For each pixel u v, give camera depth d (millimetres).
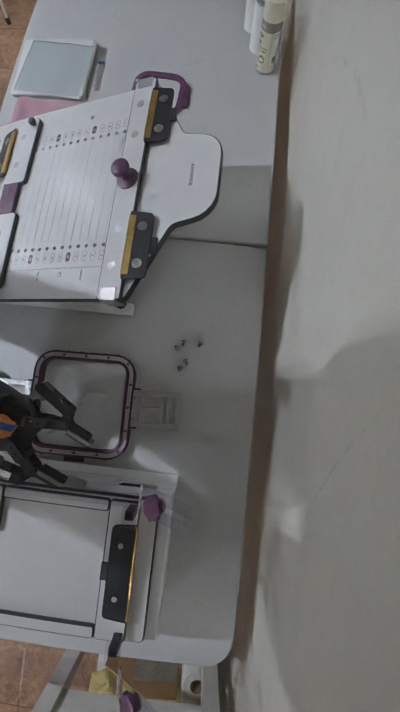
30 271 500
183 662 533
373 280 271
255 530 644
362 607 227
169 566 559
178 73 724
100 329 625
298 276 526
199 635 541
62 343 620
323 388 363
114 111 511
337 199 377
